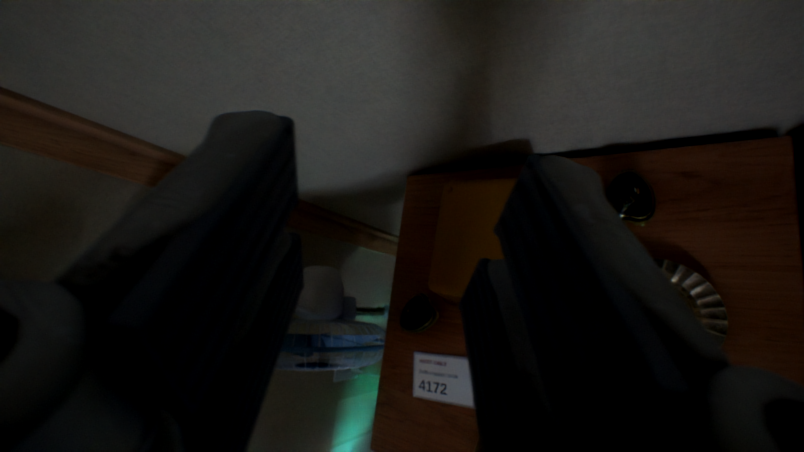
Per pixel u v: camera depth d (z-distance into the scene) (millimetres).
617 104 326
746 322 300
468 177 495
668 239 345
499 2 234
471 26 258
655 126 353
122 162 638
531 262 58
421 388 461
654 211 343
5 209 527
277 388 936
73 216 592
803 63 249
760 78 269
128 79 408
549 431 58
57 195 575
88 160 598
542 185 59
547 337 50
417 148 488
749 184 319
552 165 60
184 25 301
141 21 303
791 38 230
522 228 64
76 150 585
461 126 408
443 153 492
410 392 472
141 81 409
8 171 530
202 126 518
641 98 312
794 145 352
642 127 358
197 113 475
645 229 358
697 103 308
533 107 350
